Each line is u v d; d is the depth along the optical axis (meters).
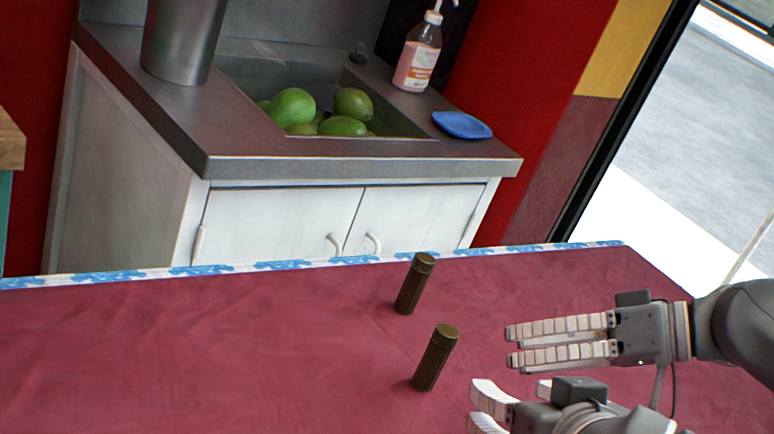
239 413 0.919
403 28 1.649
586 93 1.563
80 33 1.347
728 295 0.891
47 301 0.952
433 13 1.536
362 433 0.962
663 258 3.799
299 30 1.588
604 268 1.521
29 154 1.469
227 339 1.008
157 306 1.011
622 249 1.614
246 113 1.294
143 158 1.305
